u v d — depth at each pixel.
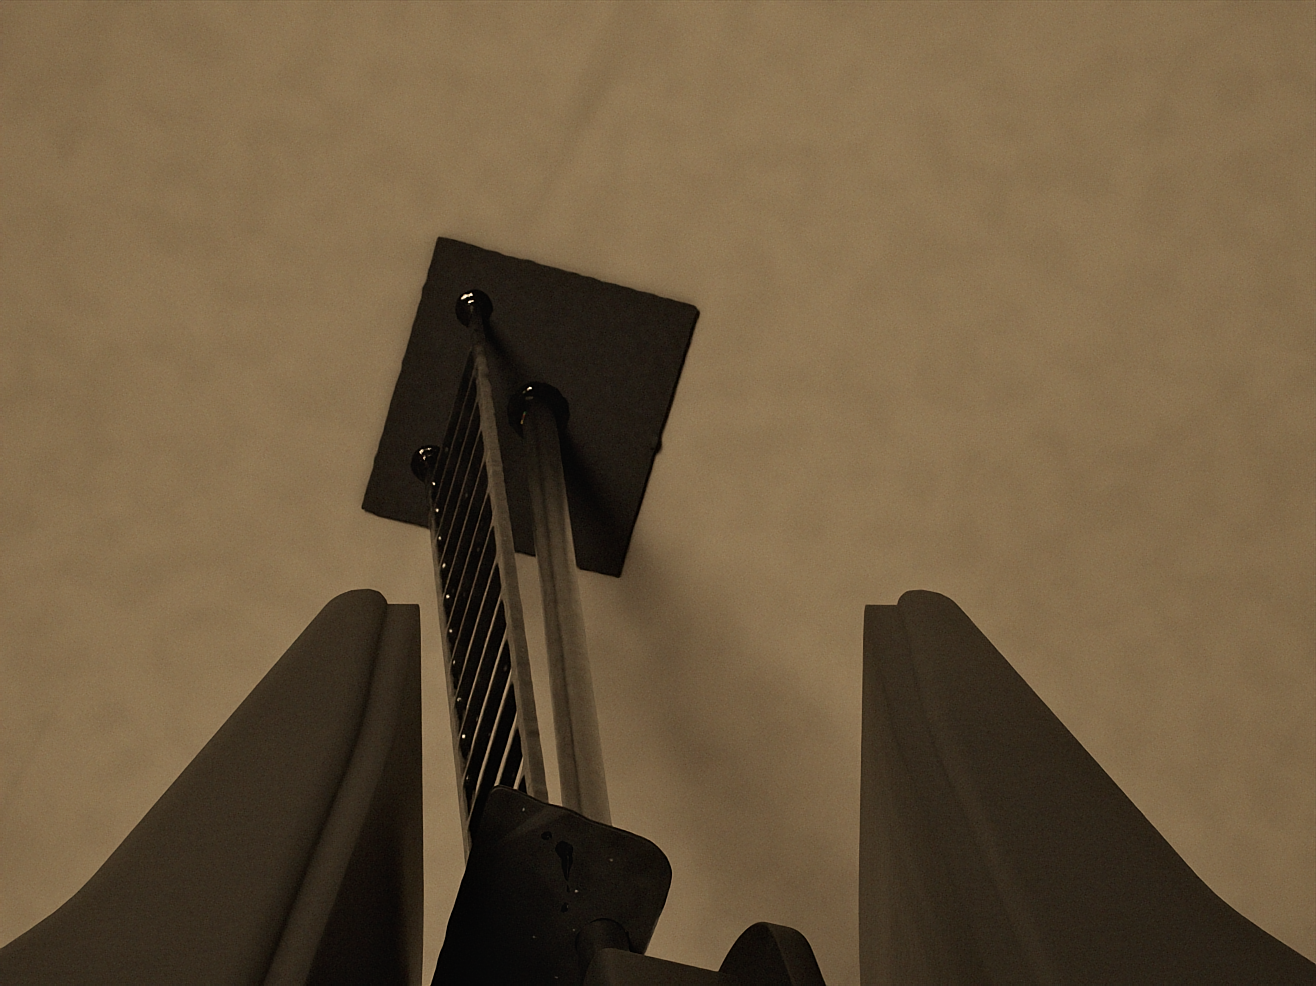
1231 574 0.186
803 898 0.190
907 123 0.179
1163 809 0.189
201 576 0.183
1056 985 0.092
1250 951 0.094
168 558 0.183
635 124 0.178
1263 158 0.181
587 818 0.119
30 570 0.183
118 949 0.094
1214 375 0.184
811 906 0.190
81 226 0.178
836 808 0.188
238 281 0.179
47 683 0.184
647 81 0.178
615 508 0.183
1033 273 0.182
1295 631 0.187
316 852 0.102
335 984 0.099
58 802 0.186
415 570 0.184
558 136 0.178
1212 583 0.186
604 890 0.119
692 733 0.187
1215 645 0.187
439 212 0.179
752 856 0.189
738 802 0.188
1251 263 0.182
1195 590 0.186
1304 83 0.180
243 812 0.103
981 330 0.182
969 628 0.119
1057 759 0.107
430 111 0.178
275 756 0.107
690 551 0.184
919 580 0.185
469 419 0.171
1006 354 0.183
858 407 0.183
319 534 0.183
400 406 0.181
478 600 0.150
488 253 0.179
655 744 0.187
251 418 0.181
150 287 0.179
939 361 0.182
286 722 0.110
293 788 0.105
